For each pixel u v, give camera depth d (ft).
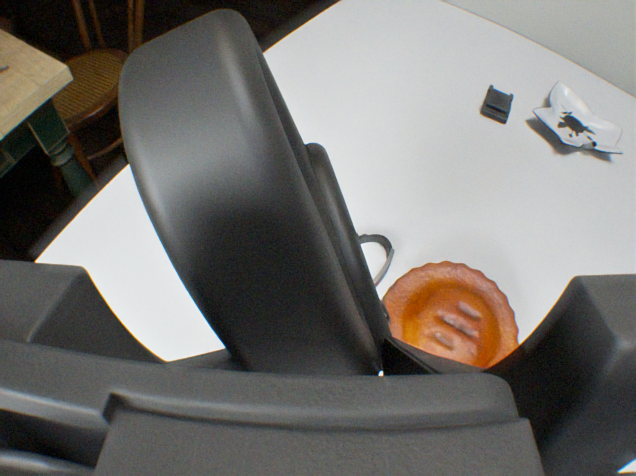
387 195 1.376
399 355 0.372
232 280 0.243
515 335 0.990
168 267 1.209
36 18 7.239
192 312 1.137
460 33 1.985
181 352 1.073
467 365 0.281
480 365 0.941
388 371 0.424
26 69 2.005
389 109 1.606
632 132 1.669
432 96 1.667
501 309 1.032
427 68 1.777
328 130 1.529
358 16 2.013
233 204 0.226
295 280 0.247
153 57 0.228
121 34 6.506
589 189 1.440
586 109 1.627
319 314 0.262
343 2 2.100
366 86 1.680
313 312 0.261
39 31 6.860
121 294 1.153
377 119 1.571
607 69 1.849
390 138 1.519
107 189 1.360
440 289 1.041
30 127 2.126
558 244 1.296
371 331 0.469
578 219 1.357
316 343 0.279
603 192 1.437
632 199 1.428
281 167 0.225
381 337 0.475
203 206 0.225
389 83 1.698
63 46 6.430
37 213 4.360
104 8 7.203
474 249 1.276
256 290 0.248
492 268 1.241
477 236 1.302
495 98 1.634
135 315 1.121
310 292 0.252
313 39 1.868
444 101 1.654
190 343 1.088
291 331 0.268
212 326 0.264
